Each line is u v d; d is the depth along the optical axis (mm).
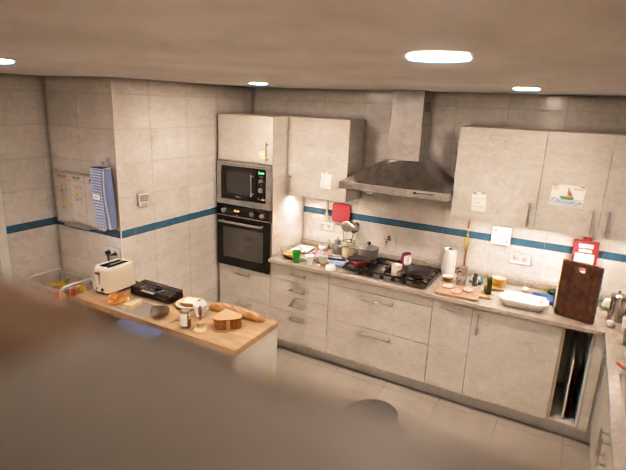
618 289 3658
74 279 4111
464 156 3683
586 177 3321
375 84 2967
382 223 4477
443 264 4140
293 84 3539
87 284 3976
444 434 215
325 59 1354
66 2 642
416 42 914
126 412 218
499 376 3650
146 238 3931
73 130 3718
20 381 239
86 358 261
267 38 939
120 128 3544
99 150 3622
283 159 4383
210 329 2990
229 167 4466
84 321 303
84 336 284
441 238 4237
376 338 4051
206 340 2854
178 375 248
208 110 4329
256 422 215
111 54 1464
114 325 307
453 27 725
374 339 4108
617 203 3265
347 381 4164
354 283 4089
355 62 1416
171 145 4008
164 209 4053
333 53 1179
